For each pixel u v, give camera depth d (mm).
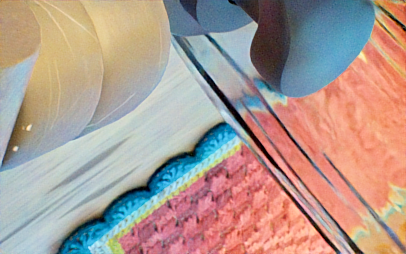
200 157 594
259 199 680
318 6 168
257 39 177
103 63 91
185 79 537
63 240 567
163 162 581
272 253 761
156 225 627
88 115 91
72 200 549
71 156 521
